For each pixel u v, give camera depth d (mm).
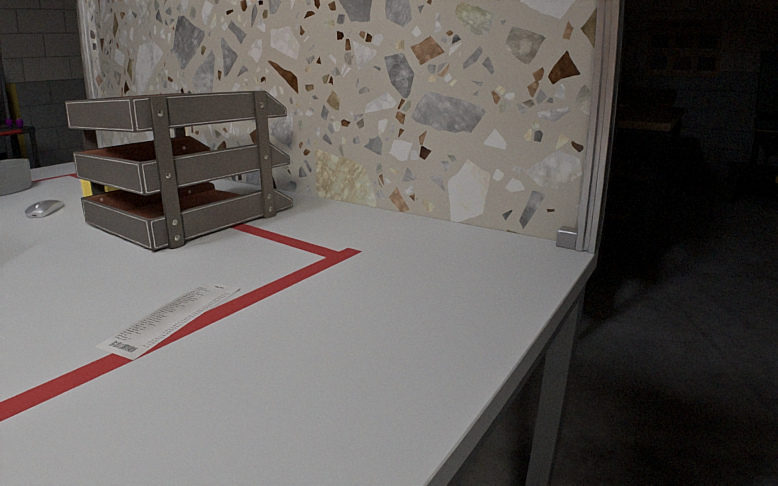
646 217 2467
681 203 3939
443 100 788
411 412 352
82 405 358
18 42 3452
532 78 684
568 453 1296
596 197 640
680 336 1866
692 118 4577
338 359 424
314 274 614
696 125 4567
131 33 1415
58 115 3820
